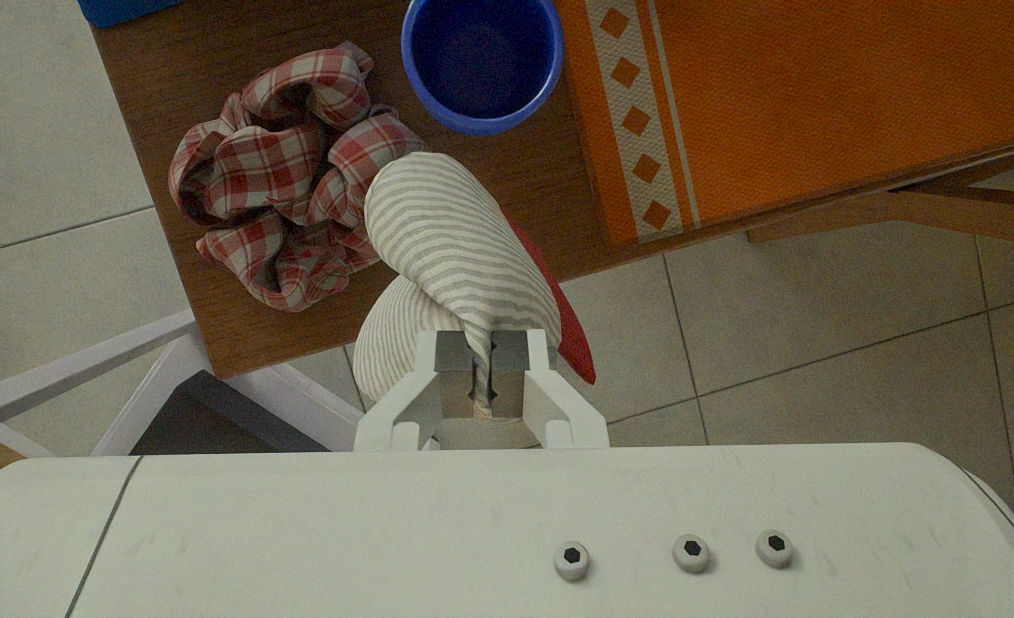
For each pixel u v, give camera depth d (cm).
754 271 122.9
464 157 40.5
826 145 42.4
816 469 13.1
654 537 11.8
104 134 108.5
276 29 38.4
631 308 121.6
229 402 96.4
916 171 43.5
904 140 42.9
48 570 11.1
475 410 18.8
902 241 125.0
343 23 38.7
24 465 12.8
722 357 124.7
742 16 40.7
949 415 131.1
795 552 11.7
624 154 41.2
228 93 38.6
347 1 38.6
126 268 111.8
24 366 112.4
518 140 40.7
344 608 10.7
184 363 100.3
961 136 43.2
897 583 11.3
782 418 127.7
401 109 39.7
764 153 42.1
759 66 41.3
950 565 11.6
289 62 35.6
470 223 20.8
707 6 40.4
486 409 17.7
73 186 109.1
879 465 13.2
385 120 36.9
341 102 35.8
